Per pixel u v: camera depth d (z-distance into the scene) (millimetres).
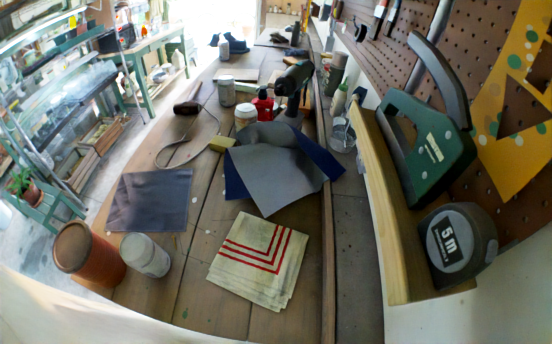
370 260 398
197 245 416
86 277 241
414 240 165
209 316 322
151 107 1998
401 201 195
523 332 59
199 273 376
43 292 188
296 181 500
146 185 495
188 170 545
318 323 334
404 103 209
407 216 183
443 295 128
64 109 1061
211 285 364
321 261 423
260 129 591
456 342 136
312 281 392
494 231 100
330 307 331
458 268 110
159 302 320
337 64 719
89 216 1229
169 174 528
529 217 90
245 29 4412
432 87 249
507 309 92
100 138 1394
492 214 136
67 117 1005
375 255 407
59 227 1088
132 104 1944
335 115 719
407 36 304
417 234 170
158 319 297
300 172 522
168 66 2361
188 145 612
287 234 452
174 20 4345
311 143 565
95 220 402
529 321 59
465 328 134
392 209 173
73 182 1118
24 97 1445
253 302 353
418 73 282
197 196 498
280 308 348
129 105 1954
